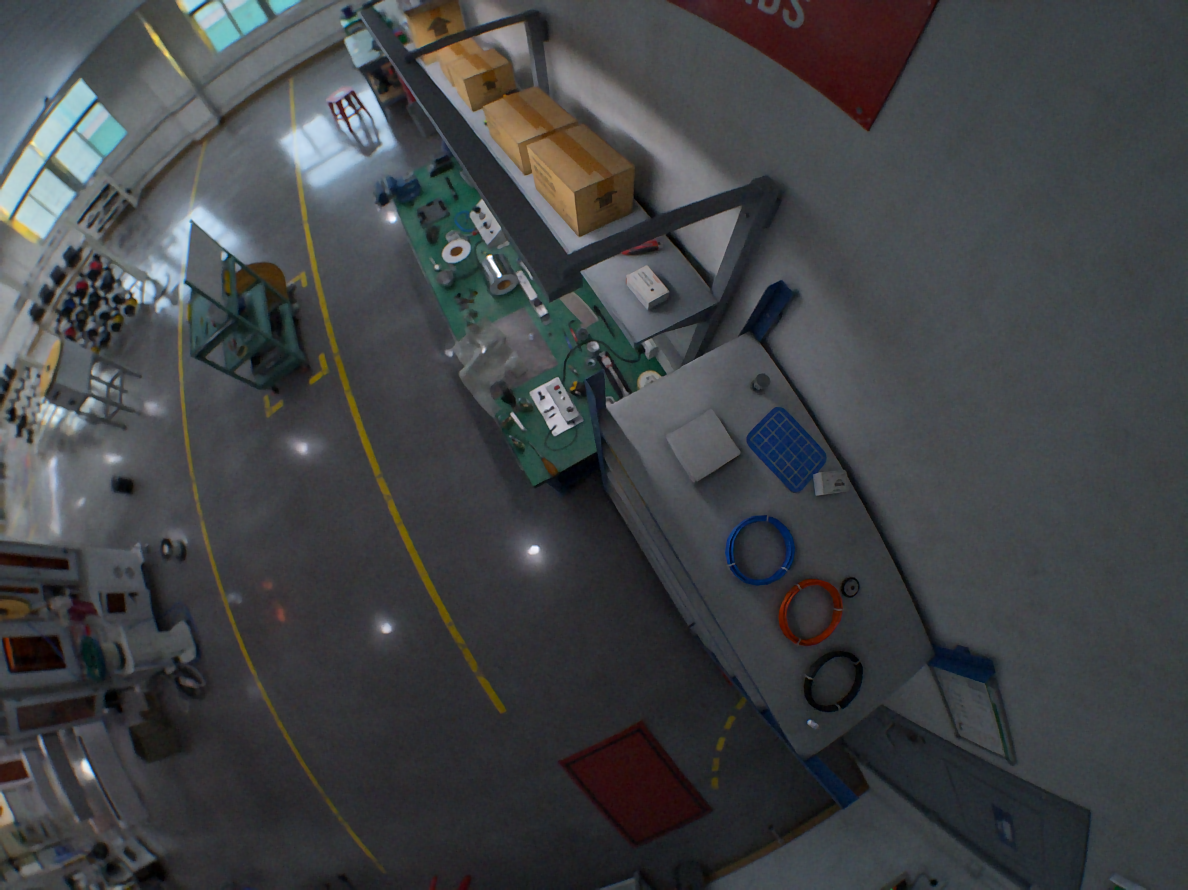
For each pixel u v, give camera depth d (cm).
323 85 373.5
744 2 38.8
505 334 181.5
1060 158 19.4
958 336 46.9
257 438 257.8
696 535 88.2
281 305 261.7
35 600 91.0
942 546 69.3
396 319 275.7
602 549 240.8
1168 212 10.3
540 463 169.0
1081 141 15.8
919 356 56.4
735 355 97.1
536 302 180.2
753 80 51.0
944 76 25.4
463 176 202.0
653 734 215.2
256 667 219.1
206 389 268.6
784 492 89.9
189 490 248.7
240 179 333.0
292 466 252.8
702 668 224.3
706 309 98.3
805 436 92.4
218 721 204.7
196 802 177.2
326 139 335.4
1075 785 31.9
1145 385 20.5
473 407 260.2
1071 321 28.2
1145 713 19.0
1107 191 16.2
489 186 64.7
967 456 54.8
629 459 91.9
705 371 96.2
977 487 54.8
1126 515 26.4
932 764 102.3
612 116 96.1
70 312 204.1
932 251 43.7
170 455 255.7
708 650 181.1
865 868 126.8
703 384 95.5
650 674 224.1
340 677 221.0
